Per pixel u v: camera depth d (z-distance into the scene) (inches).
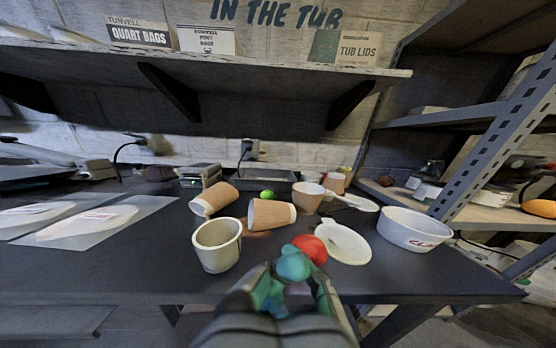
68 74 18.39
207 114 24.60
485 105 11.57
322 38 14.21
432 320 26.50
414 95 23.92
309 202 13.46
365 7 18.95
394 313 14.08
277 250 10.00
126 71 16.47
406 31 20.15
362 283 7.97
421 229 12.17
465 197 12.66
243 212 14.84
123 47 12.66
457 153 27.35
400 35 20.33
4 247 9.00
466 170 12.33
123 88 22.56
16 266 7.83
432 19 16.18
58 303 7.11
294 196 14.53
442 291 7.77
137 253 9.10
